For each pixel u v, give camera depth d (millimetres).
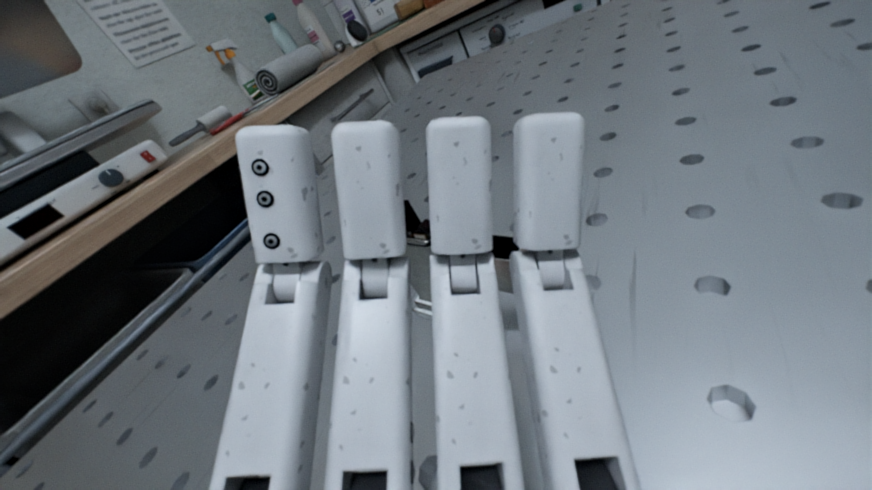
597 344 69
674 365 134
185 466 205
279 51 1513
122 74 1060
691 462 111
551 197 73
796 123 202
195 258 1079
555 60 485
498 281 146
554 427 62
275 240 74
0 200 590
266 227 73
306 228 75
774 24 299
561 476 59
